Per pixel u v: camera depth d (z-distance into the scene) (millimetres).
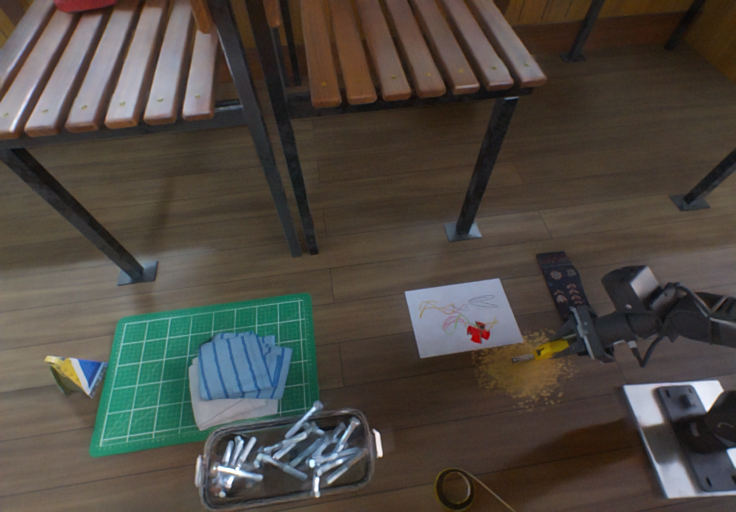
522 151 1153
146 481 689
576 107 1267
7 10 1062
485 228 995
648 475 689
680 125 1213
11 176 1109
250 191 1071
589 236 979
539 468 696
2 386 782
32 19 699
